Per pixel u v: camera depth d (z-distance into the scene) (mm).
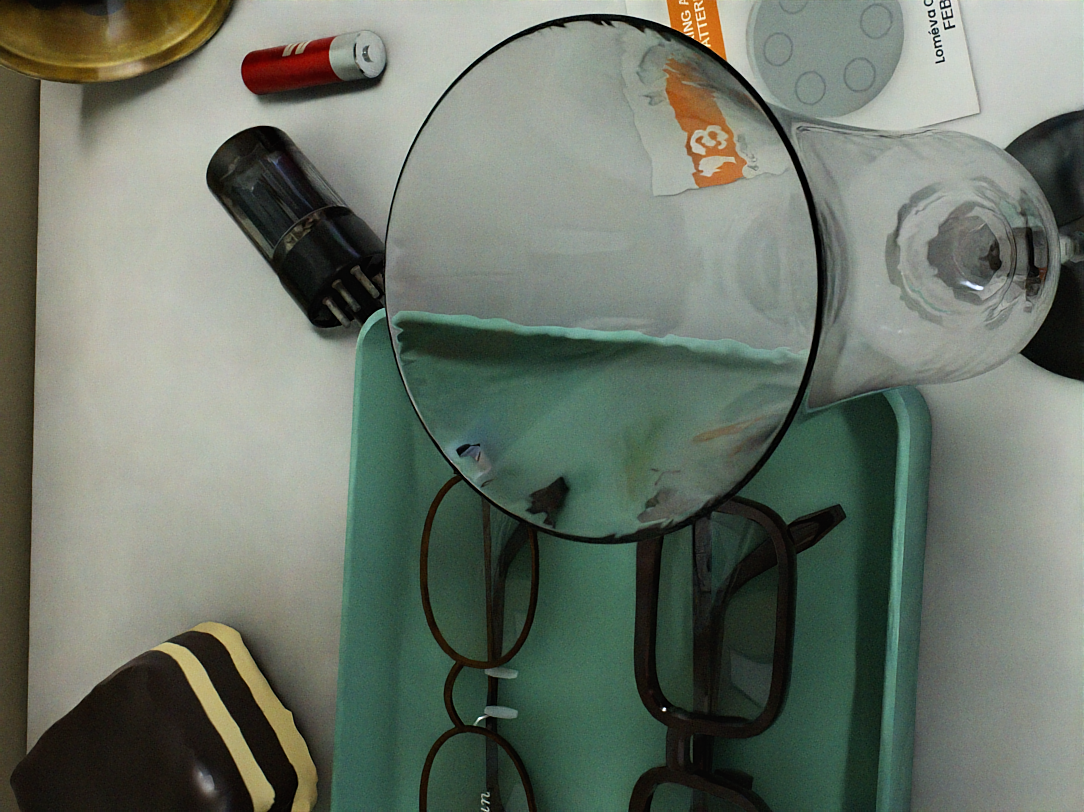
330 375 467
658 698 374
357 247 433
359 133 463
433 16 449
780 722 379
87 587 524
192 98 502
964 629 359
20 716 542
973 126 361
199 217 499
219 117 495
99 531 521
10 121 539
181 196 504
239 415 487
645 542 376
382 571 431
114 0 498
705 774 369
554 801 414
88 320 527
